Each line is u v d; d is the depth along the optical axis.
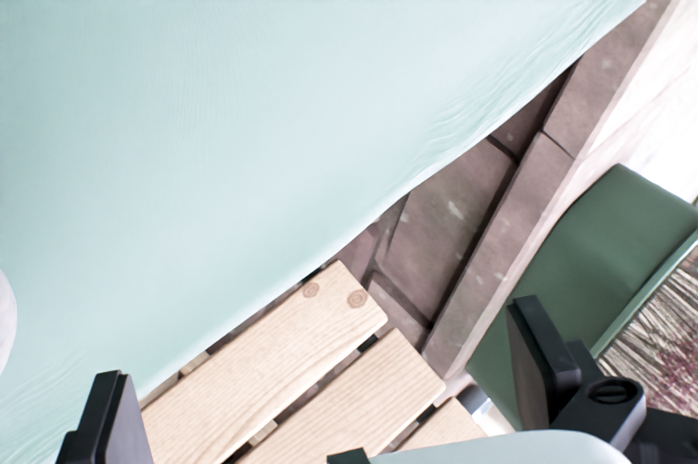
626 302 1.263
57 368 0.406
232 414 0.819
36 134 0.287
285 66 0.374
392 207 1.506
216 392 0.822
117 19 0.278
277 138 0.412
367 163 0.506
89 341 0.411
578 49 0.632
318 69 0.397
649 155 7.917
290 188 0.458
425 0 0.429
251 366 0.841
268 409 0.831
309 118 0.422
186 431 0.800
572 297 1.331
